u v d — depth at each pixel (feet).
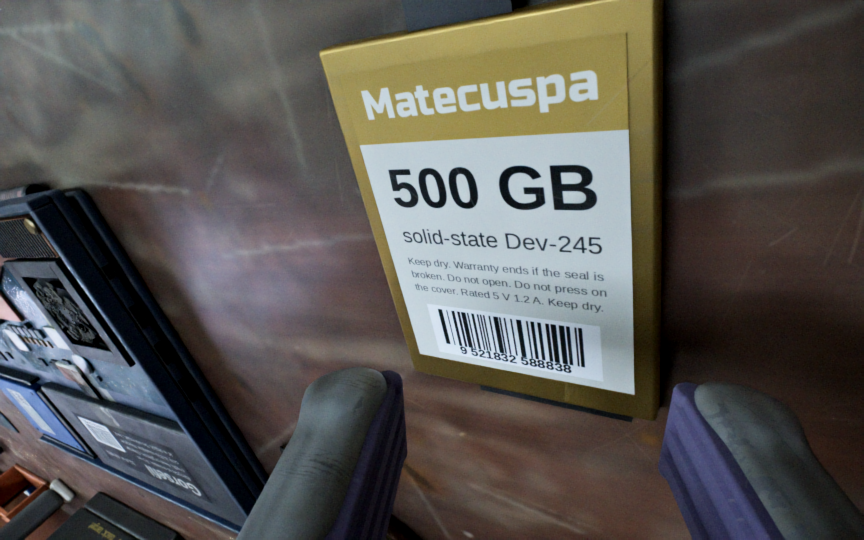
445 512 0.692
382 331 0.542
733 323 0.346
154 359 0.772
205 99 0.482
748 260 0.319
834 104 0.257
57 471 2.217
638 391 0.385
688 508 0.201
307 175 0.471
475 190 0.359
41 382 1.251
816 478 0.170
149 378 0.767
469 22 0.300
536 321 0.396
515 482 0.573
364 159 0.393
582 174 0.314
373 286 0.510
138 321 0.752
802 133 0.270
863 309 0.302
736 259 0.322
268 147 0.476
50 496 2.252
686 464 0.203
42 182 0.750
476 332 0.435
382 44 0.334
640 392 0.385
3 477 2.708
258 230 0.553
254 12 0.401
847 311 0.307
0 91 0.664
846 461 0.360
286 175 0.484
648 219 0.310
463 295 0.419
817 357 0.330
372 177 0.398
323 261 0.527
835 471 0.369
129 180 0.628
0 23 0.580
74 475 2.053
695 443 0.194
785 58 0.257
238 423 0.885
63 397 1.130
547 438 0.506
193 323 0.757
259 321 0.658
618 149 0.295
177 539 1.643
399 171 0.382
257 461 0.932
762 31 0.255
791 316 0.324
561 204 0.332
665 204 0.325
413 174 0.377
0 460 3.098
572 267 0.354
